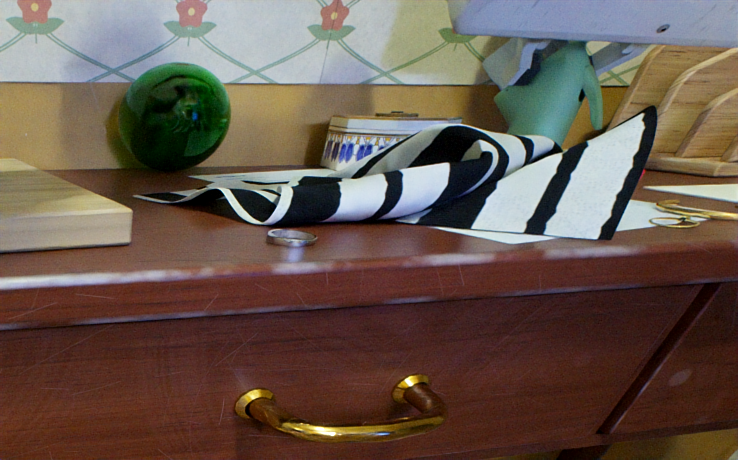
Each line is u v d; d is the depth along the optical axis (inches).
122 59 17.49
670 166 18.69
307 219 11.15
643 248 10.31
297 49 18.26
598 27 15.33
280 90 18.97
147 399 11.17
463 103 20.43
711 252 10.63
